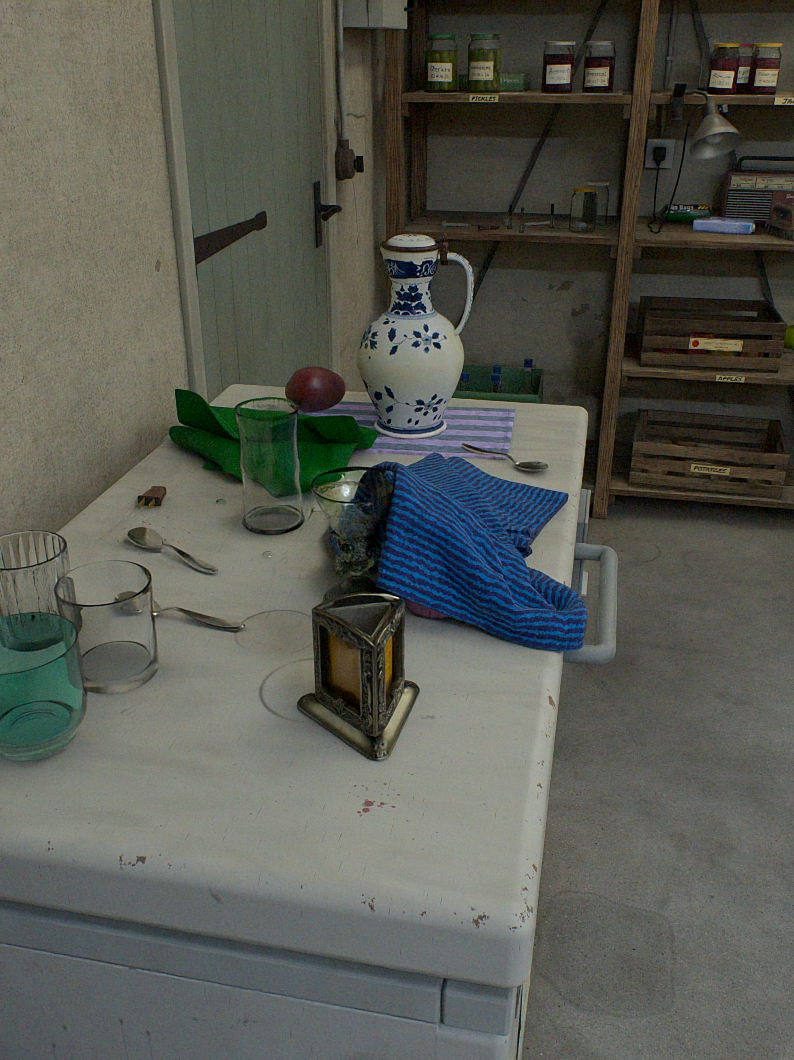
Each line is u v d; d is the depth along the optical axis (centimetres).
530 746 77.7
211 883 66.2
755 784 202.8
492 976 64.2
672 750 212.7
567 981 160.0
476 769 75.2
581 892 176.9
